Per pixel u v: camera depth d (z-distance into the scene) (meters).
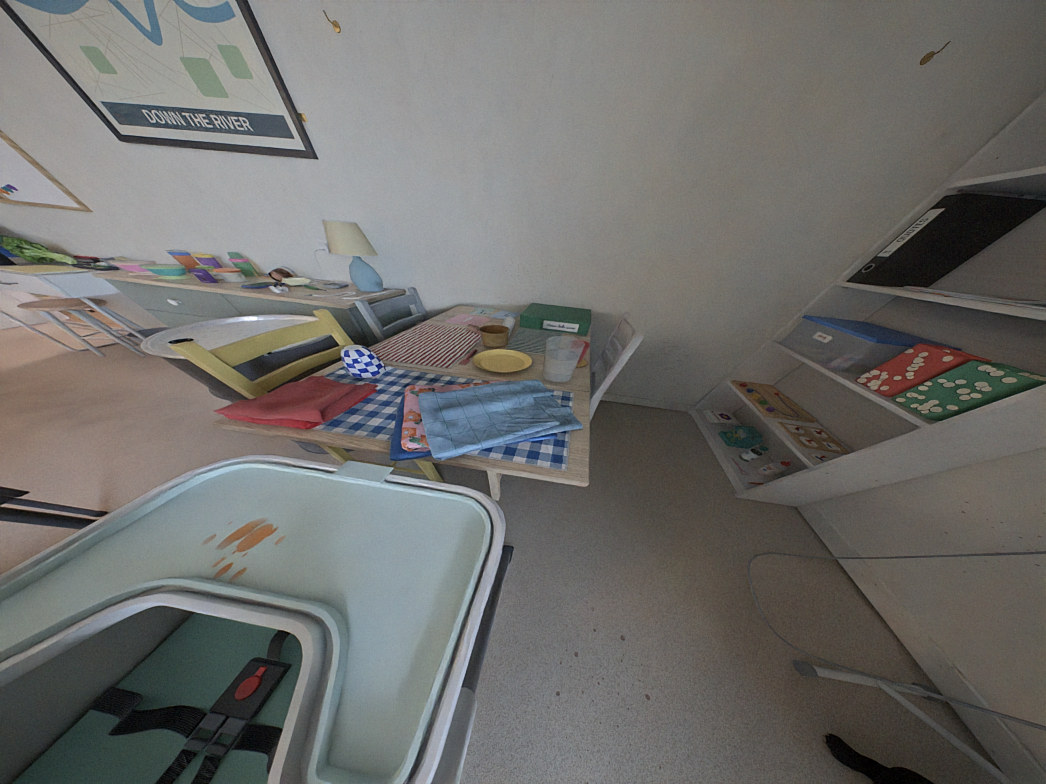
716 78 0.639
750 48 0.598
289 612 0.238
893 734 0.592
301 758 0.177
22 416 1.180
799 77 0.620
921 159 0.694
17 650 0.203
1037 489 0.606
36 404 1.253
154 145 0.938
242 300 1.028
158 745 0.243
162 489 0.320
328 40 0.682
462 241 1.049
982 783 0.545
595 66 0.651
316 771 0.166
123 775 0.229
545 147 0.786
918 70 0.589
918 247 0.777
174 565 0.262
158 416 1.255
